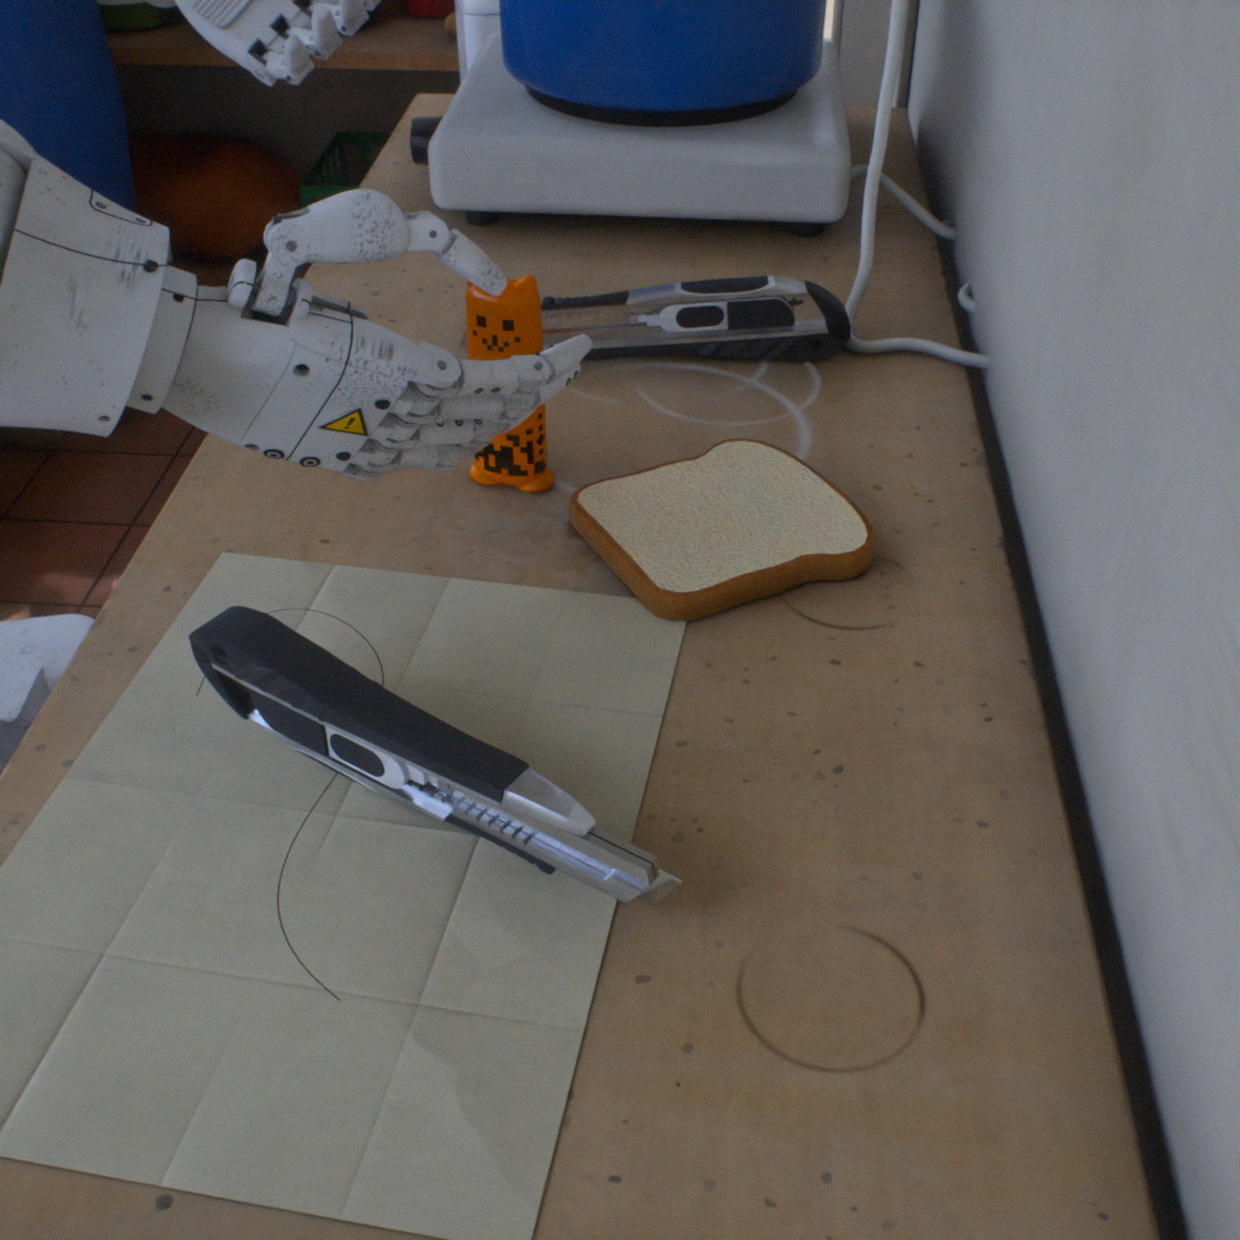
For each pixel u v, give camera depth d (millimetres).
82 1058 441
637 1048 446
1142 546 487
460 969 469
